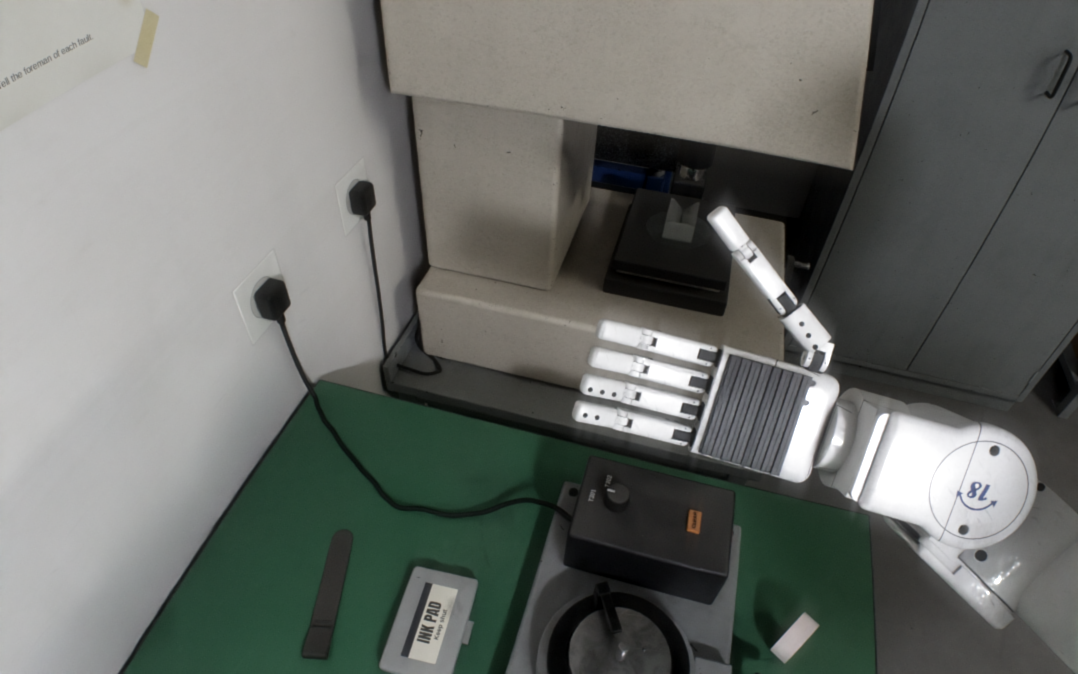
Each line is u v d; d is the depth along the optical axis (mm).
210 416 694
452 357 1146
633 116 749
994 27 1244
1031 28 1219
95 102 460
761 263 427
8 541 461
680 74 700
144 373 582
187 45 536
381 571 699
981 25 1251
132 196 520
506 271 1049
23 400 456
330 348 932
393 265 1082
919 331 1824
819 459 430
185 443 661
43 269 451
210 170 607
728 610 650
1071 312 1630
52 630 519
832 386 427
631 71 713
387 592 682
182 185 575
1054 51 1232
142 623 642
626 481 676
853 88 656
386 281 1069
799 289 1921
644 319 1020
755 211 2214
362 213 893
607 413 442
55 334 474
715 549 623
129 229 526
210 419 695
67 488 515
